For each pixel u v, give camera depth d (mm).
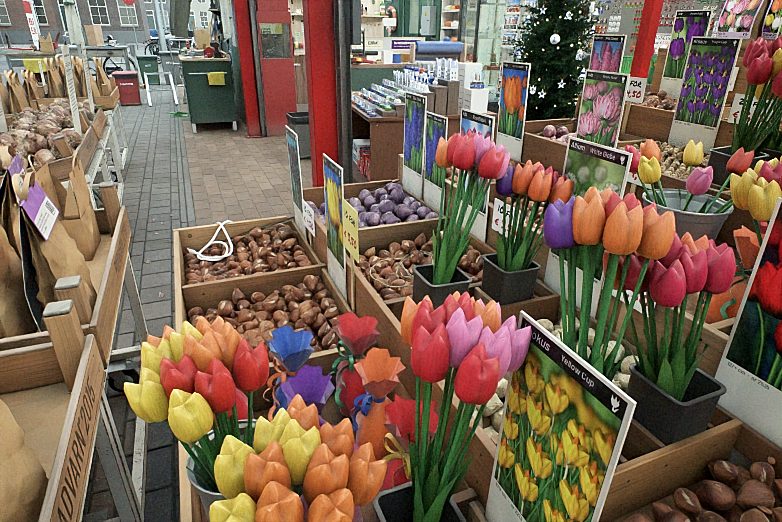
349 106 2830
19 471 586
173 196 3808
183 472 751
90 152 2446
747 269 905
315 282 1335
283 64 5669
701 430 716
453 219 1007
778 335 677
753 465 695
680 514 646
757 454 723
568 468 515
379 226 1445
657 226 579
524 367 566
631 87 1796
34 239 905
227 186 4059
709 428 726
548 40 3194
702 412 692
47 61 3715
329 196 1252
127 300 2357
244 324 1242
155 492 1387
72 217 1317
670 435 691
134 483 1235
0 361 849
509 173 1009
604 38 1866
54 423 810
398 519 668
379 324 1044
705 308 656
